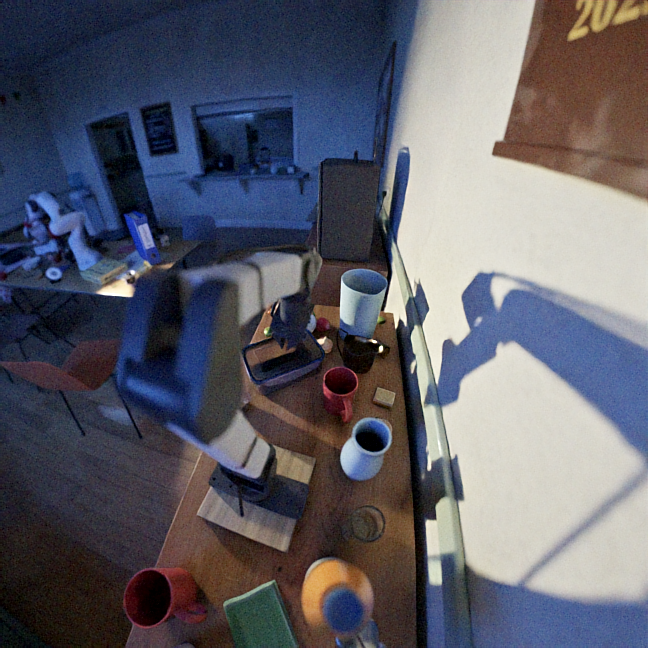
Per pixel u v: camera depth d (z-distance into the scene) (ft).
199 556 1.118
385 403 1.939
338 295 4.020
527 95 0.637
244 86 8.646
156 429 4.331
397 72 3.788
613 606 0.249
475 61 1.058
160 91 8.834
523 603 0.464
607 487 0.372
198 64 8.073
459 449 1.130
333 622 0.435
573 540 0.407
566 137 0.505
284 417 1.891
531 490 0.606
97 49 7.383
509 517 0.662
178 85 8.667
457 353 1.339
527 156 0.669
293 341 1.700
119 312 7.191
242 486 1.238
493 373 0.961
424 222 2.183
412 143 2.705
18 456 3.385
